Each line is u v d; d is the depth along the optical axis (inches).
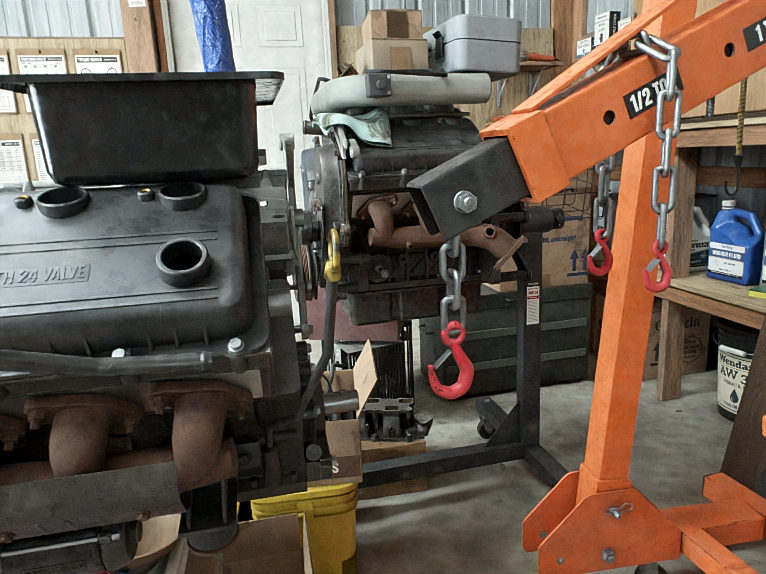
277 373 25.48
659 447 78.71
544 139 26.29
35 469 21.40
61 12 118.13
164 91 20.91
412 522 65.07
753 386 68.42
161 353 19.62
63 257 19.59
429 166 50.62
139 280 19.33
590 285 97.87
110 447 27.00
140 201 21.56
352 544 49.45
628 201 44.90
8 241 19.77
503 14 141.05
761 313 72.42
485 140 28.16
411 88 49.23
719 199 107.95
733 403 84.01
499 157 26.32
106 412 21.25
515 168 26.65
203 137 21.65
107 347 19.31
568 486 51.90
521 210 57.40
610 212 32.07
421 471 66.39
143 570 41.19
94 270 19.39
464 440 82.99
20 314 18.00
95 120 20.68
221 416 21.67
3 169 118.98
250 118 22.06
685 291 84.78
